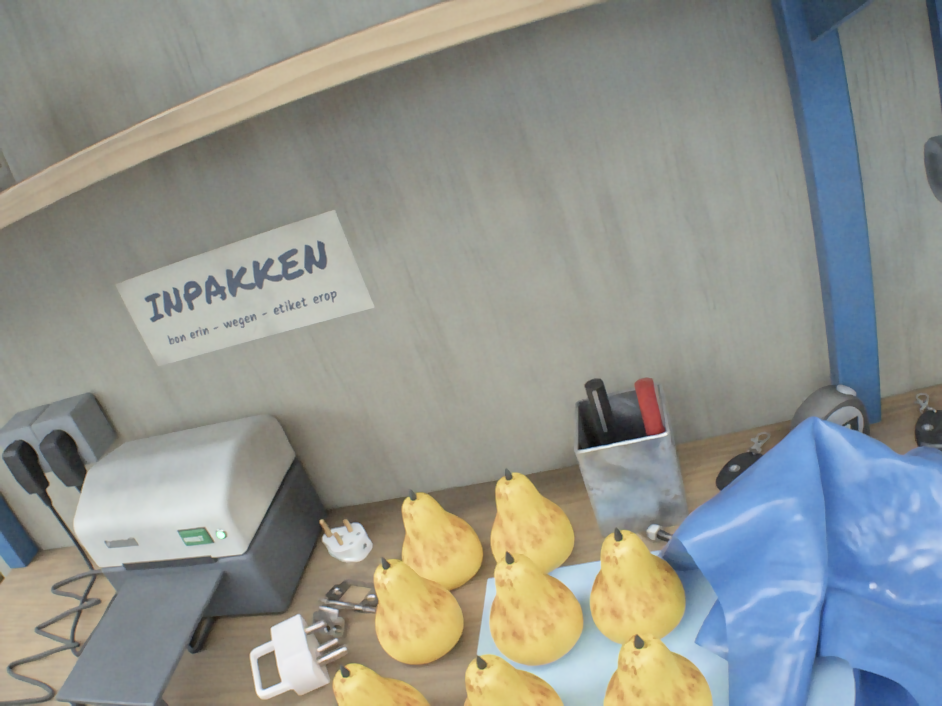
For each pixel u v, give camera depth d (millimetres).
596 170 625
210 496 644
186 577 672
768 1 539
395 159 638
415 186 649
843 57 551
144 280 716
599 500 638
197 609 625
